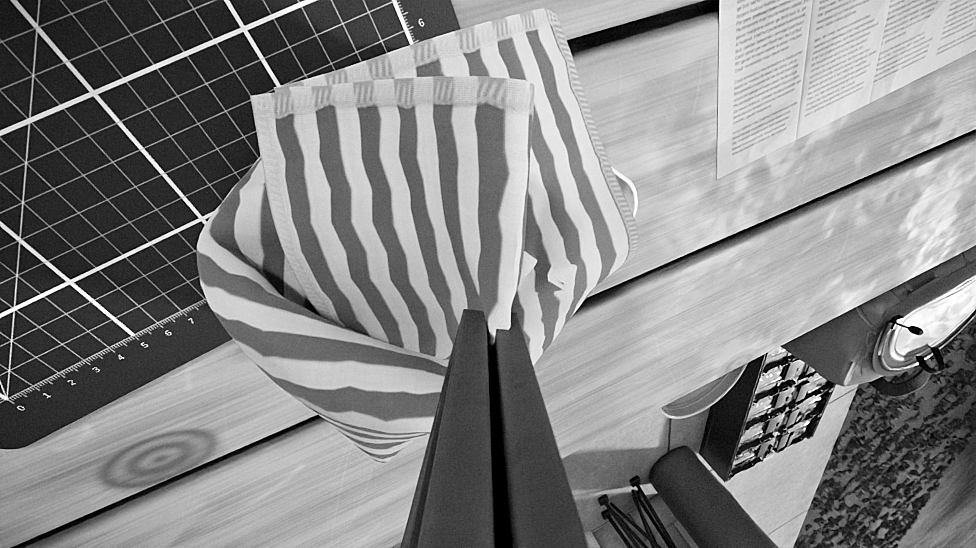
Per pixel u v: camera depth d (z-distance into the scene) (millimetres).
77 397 200
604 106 234
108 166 165
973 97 354
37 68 146
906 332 693
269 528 285
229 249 113
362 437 118
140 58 154
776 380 1820
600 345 324
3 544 222
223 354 219
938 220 426
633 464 1998
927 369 744
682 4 224
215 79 165
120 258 180
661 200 280
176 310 198
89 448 215
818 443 2753
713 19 235
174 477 252
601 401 357
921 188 388
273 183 111
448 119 83
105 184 167
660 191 276
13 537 222
